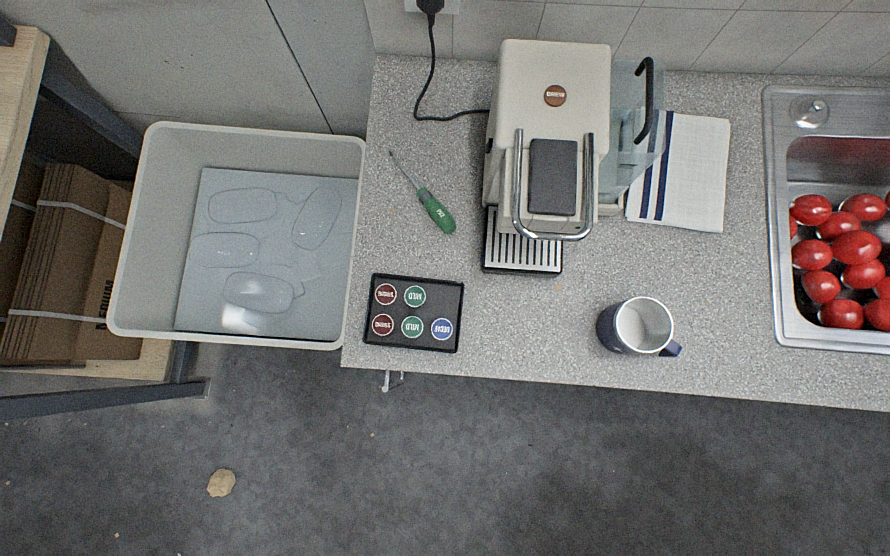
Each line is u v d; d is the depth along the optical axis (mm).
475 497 1604
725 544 1573
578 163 597
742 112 880
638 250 831
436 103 889
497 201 801
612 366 793
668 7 751
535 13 779
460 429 1646
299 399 1670
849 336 798
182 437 1649
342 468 1625
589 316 810
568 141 591
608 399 1662
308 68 994
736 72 893
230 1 828
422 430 1646
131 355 1486
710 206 830
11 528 1602
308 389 1676
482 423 1649
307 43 916
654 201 833
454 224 816
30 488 1624
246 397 1673
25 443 1652
